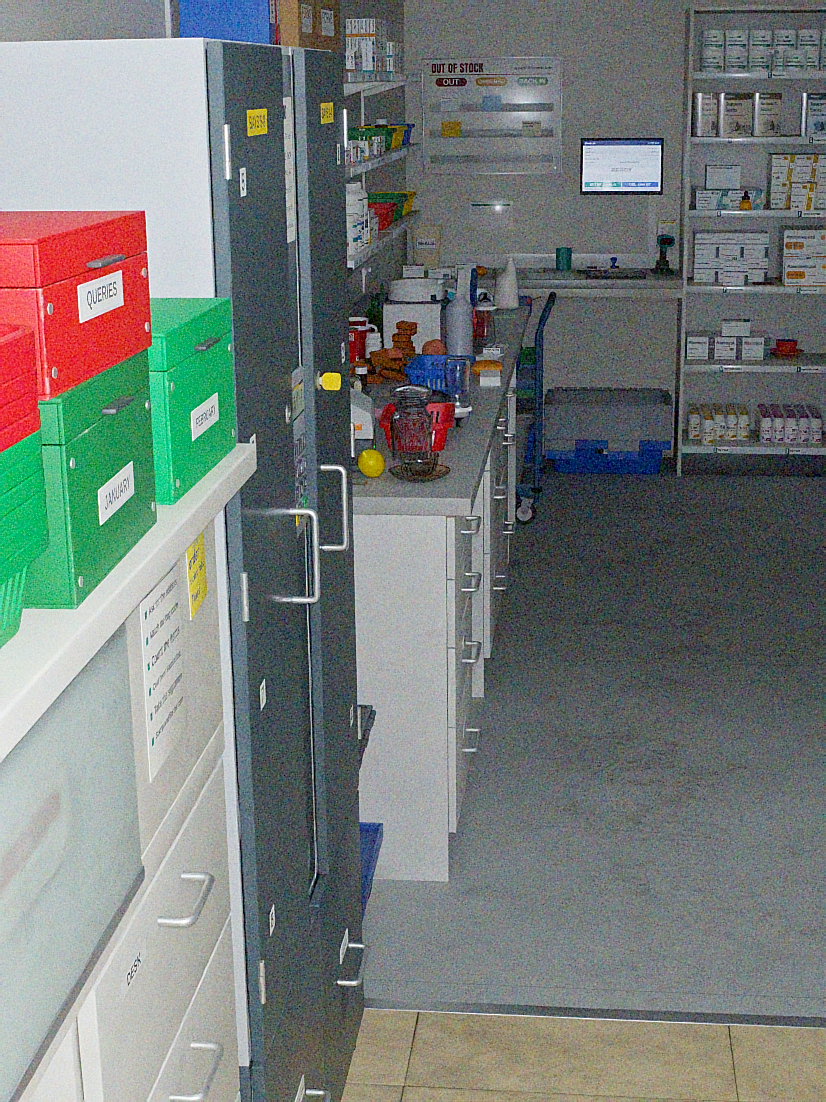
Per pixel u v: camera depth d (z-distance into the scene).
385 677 3.734
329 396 2.614
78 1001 1.360
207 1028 1.832
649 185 7.703
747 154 7.697
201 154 1.853
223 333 1.712
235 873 2.096
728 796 4.294
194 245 1.882
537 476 6.830
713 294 7.890
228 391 1.740
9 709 1.046
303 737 2.549
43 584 1.234
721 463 7.724
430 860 3.847
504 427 4.964
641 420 7.631
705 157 7.721
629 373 8.046
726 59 7.410
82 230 1.244
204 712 1.795
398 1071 3.116
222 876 1.896
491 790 4.350
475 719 4.834
